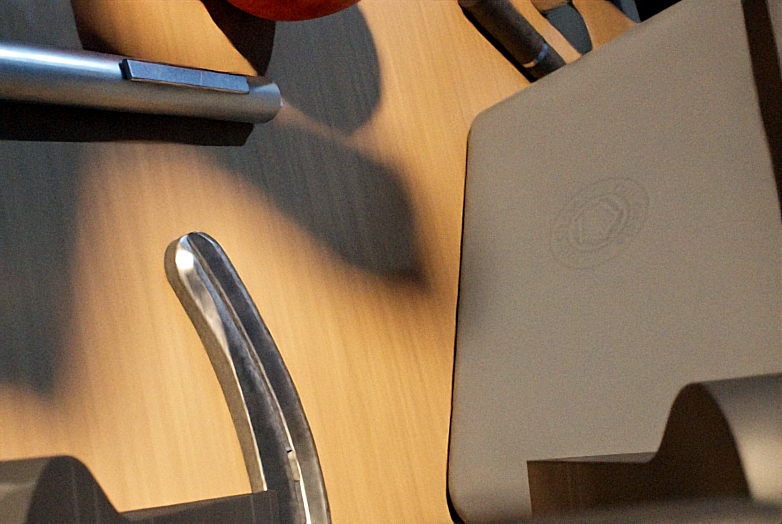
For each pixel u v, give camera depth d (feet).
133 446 0.715
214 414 0.789
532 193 1.144
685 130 1.049
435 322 1.102
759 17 1.062
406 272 1.085
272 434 0.803
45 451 0.657
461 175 1.263
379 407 0.969
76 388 0.691
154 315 0.770
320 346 0.924
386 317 1.027
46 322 0.688
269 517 0.469
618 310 0.976
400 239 1.096
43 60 0.697
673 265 0.961
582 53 1.795
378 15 1.215
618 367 0.940
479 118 1.285
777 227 0.904
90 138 0.773
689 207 0.987
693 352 0.893
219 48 0.940
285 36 1.036
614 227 1.036
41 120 0.740
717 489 0.262
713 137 1.017
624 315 0.968
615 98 1.147
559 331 1.010
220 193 0.876
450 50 1.350
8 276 0.675
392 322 1.033
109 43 0.823
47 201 0.721
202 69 0.847
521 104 1.246
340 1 0.919
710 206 0.970
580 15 1.851
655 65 1.133
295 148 0.989
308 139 1.012
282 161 0.965
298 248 0.942
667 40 1.139
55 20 0.783
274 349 0.827
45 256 0.705
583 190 1.095
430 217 1.165
